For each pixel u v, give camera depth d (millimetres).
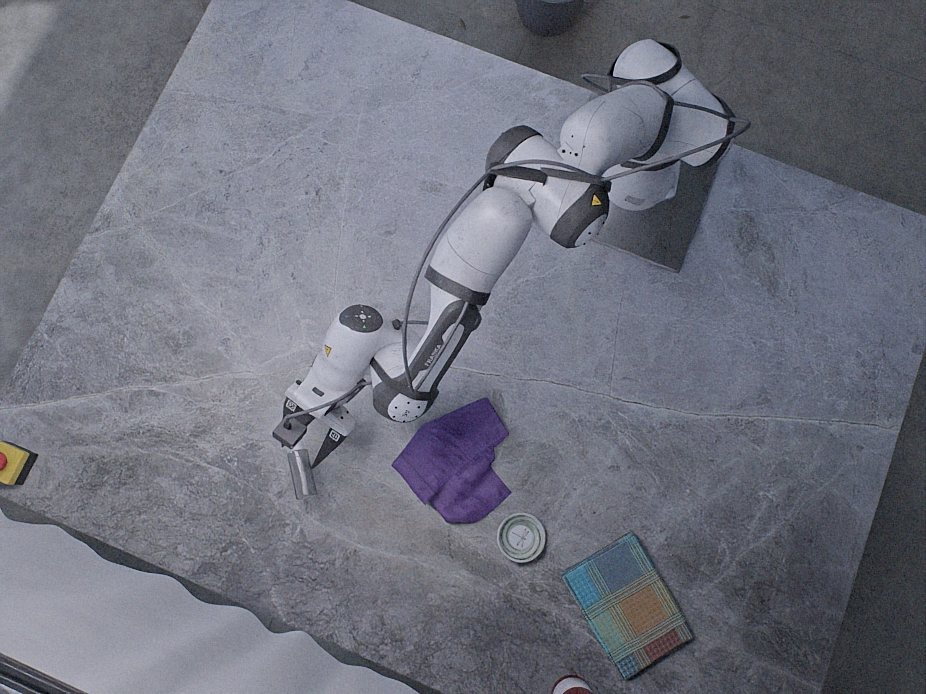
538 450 1590
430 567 1544
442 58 1765
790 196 1698
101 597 1238
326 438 1434
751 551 1549
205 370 1624
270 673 1207
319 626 1523
